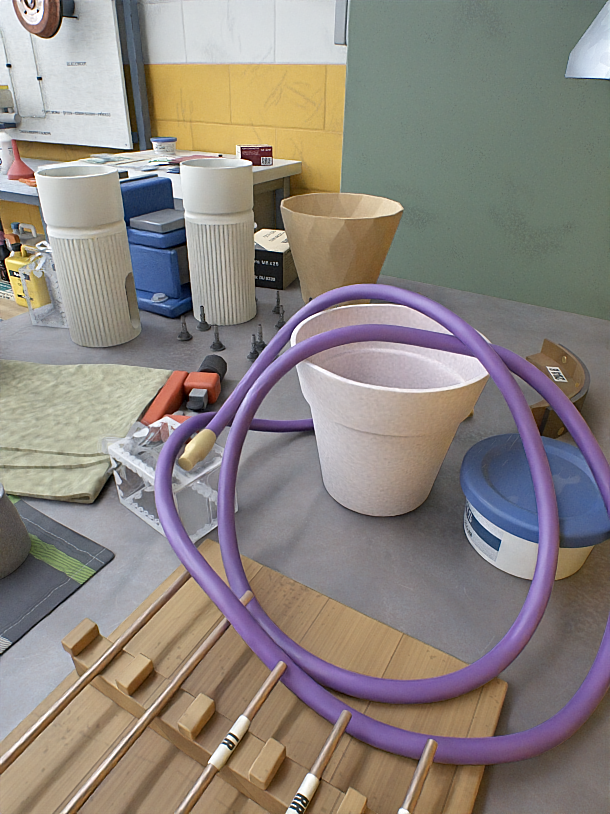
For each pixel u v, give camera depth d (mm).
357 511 372
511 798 225
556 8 767
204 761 220
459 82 878
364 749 232
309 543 351
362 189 1051
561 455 354
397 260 1082
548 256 934
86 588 316
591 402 510
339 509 379
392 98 943
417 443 323
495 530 320
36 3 1820
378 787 219
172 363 561
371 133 991
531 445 295
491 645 289
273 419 475
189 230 598
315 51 1708
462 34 843
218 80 1927
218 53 1878
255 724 240
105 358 568
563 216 893
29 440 420
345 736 236
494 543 326
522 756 225
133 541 349
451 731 238
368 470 341
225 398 503
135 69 1991
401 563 338
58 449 410
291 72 1780
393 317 396
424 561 339
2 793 212
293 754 229
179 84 2016
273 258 732
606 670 257
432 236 1023
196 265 616
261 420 429
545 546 281
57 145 2495
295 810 191
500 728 251
